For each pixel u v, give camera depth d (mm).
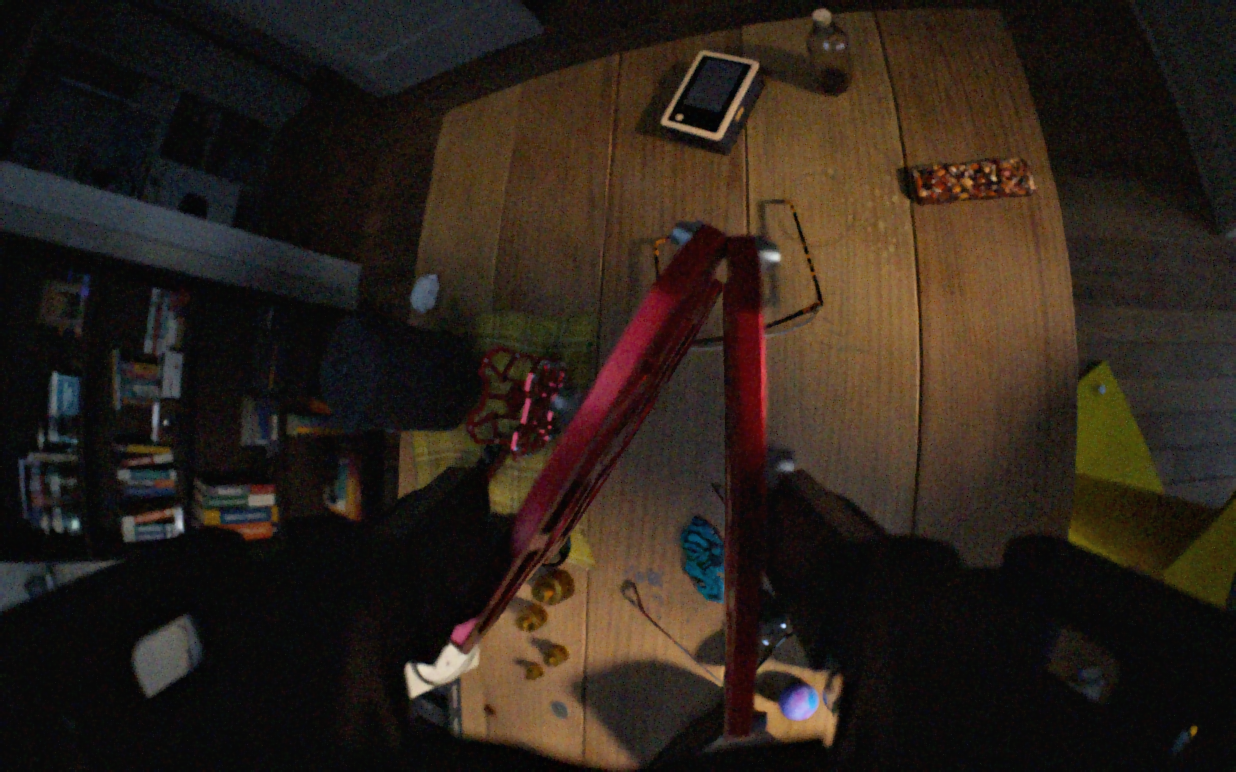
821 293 414
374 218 1901
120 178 2111
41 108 1294
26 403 637
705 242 75
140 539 877
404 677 53
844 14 424
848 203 410
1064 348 317
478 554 88
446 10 1453
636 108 516
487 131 613
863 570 59
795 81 441
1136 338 770
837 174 417
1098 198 830
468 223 602
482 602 72
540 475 72
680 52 501
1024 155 340
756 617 67
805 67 438
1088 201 843
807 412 408
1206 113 574
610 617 460
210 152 2723
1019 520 318
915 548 51
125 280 957
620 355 69
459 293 592
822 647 61
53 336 734
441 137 655
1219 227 631
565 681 473
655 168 496
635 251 494
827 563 62
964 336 357
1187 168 689
